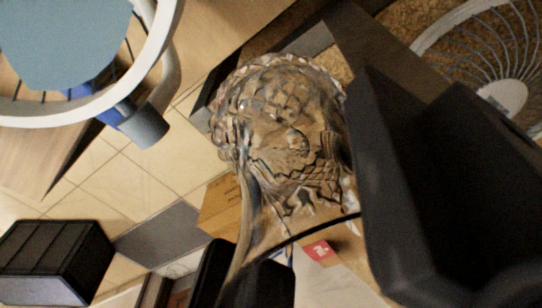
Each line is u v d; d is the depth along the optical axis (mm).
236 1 310
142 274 2394
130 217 1917
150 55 148
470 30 320
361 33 220
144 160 1594
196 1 311
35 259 1718
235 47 341
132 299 2268
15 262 1708
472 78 355
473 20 313
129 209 1865
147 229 1994
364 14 241
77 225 1915
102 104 168
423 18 314
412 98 50
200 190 1728
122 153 1570
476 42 328
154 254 2192
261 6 312
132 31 333
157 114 184
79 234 1854
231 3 311
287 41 352
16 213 1936
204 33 332
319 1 626
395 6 307
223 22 324
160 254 2189
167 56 245
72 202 1842
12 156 543
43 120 176
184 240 2060
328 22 288
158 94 206
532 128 363
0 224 2022
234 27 327
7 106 184
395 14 312
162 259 2233
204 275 80
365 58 190
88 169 1653
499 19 312
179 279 2375
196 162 1590
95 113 172
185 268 2305
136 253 2193
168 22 138
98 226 1975
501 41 297
